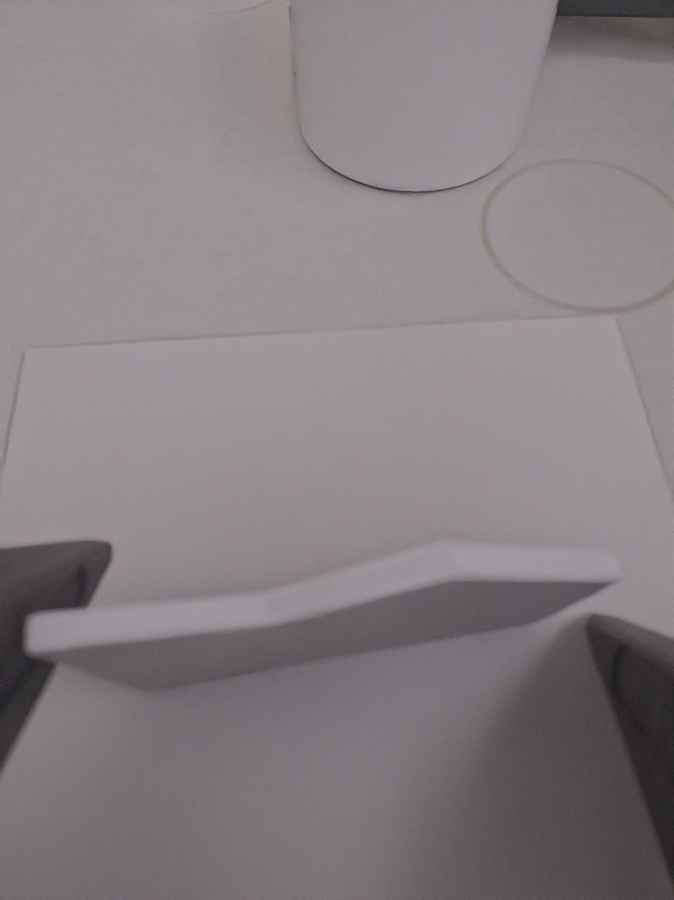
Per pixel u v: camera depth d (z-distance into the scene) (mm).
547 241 233
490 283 225
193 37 290
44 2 305
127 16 298
